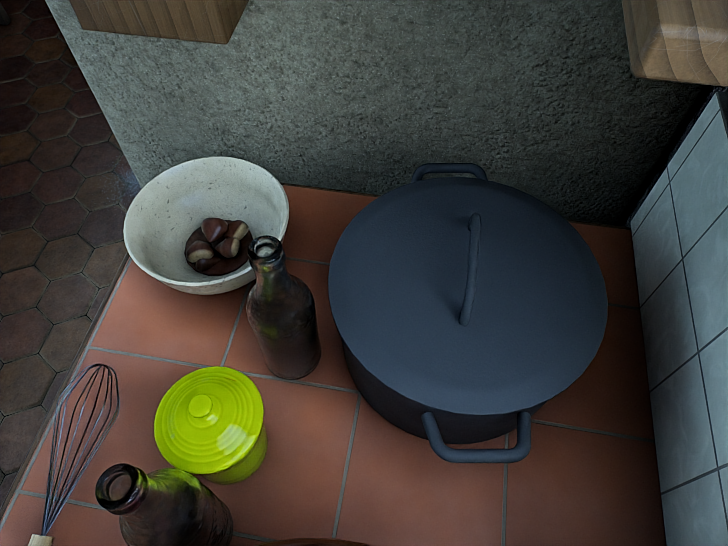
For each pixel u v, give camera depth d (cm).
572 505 50.6
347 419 55.1
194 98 70.7
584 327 45.9
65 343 156.8
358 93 65.5
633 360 58.3
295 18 58.7
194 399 44.1
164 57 66.0
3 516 50.4
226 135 75.4
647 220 63.0
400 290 47.6
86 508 50.7
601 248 66.2
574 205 75.1
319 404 55.9
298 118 70.4
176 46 64.3
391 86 63.8
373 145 72.1
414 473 52.2
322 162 76.6
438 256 49.2
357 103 66.8
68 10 62.8
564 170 70.0
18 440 141.9
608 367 57.9
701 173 52.0
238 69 65.6
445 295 47.0
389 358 44.5
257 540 49.2
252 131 73.9
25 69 223.2
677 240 54.9
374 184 78.4
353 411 55.5
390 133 69.9
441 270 48.3
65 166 194.7
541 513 50.3
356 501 50.9
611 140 64.8
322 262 65.3
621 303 62.1
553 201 75.1
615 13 52.3
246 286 63.6
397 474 52.2
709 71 21.5
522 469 52.4
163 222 65.1
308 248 66.5
